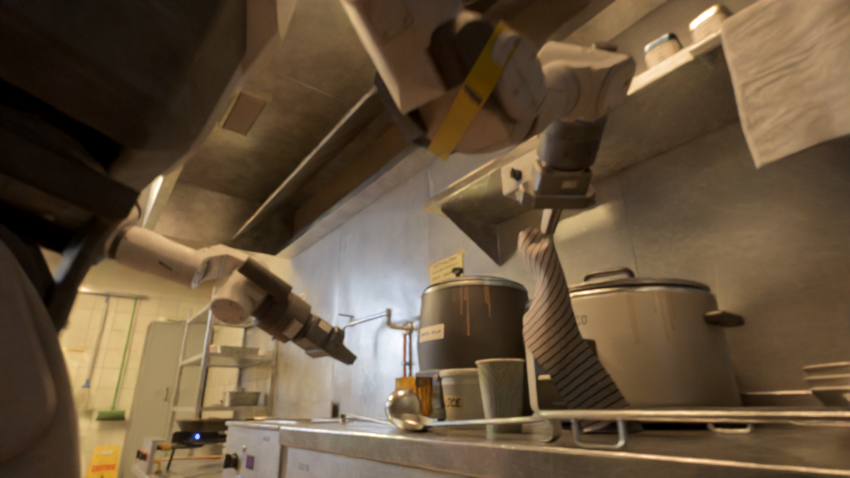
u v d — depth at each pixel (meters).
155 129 0.320
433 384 1.059
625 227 1.221
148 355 4.555
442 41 0.343
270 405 3.098
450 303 1.116
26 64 0.270
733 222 1.009
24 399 0.234
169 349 4.678
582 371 0.680
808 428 0.715
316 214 3.163
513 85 0.371
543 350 0.690
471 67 0.352
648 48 1.006
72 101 0.287
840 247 0.853
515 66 0.375
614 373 0.735
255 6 0.382
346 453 0.765
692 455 0.365
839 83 0.609
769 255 0.942
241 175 2.979
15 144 0.274
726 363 0.760
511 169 1.157
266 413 3.078
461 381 0.810
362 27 0.364
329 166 2.880
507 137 0.417
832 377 0.628
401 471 0.657
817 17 0.642
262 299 0.779
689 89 0.936
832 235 0.866
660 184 1.165
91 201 0.298
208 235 3.086
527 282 1.464
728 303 0.985
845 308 0.830
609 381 0.667
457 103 0.379
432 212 1.519
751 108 0.693
